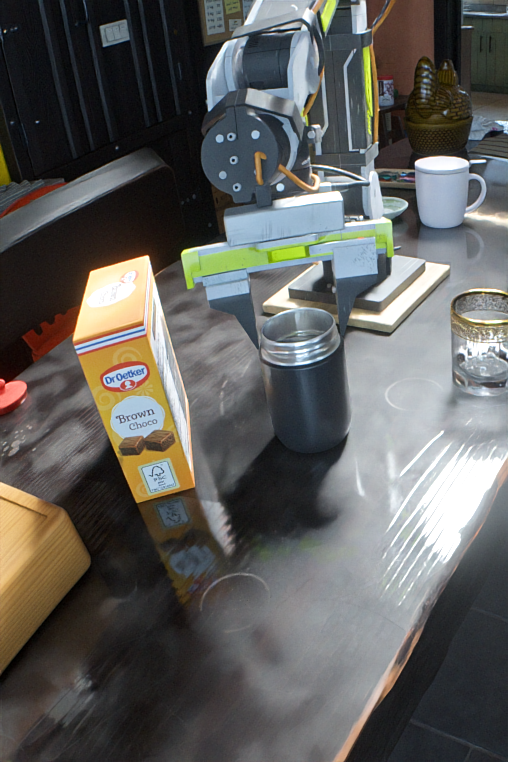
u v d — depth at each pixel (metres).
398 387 0.700
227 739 0.443
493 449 0.633
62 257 0.851
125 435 0.535
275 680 0.473
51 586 0.498
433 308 0.817
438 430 0.652
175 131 1.855
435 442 0.640
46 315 0.869
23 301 0.818
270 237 0.444
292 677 0.475
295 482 0.606
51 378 0.751
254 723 0.451
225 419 0.672
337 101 0.616
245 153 0.404
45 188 1.301
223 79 0.409
